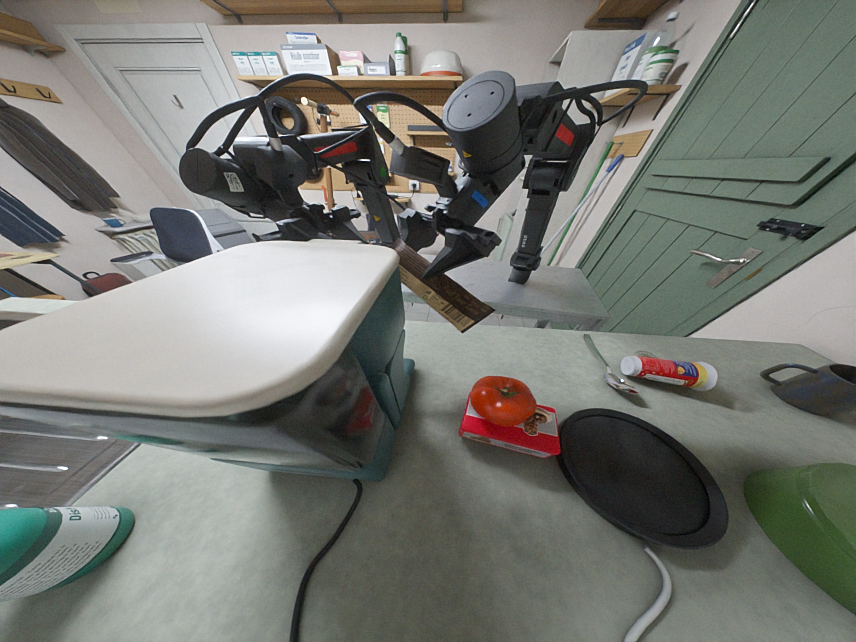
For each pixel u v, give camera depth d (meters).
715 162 0.745
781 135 0.607
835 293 0.505
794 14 0.607
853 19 0.510
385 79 1.334
